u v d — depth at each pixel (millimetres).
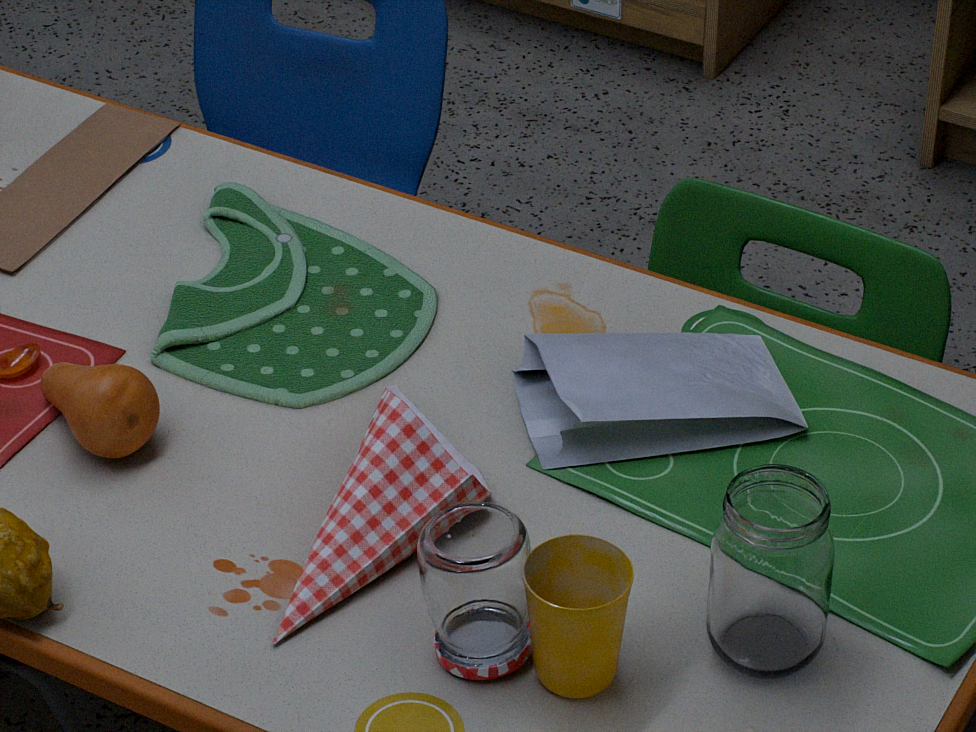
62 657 1650
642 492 1775
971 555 1722
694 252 2097
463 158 3064
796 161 3057
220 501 1773
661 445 1810
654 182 3020
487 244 2031
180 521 1756
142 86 3204
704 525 1748
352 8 3367
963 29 2982
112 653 1649
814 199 2989
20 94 2223
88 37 3305
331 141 2465
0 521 1648
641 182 3020
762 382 1849
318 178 2111
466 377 1889
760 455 1810
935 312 1995
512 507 1767
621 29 3286
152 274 1998
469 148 3083
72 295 1976
